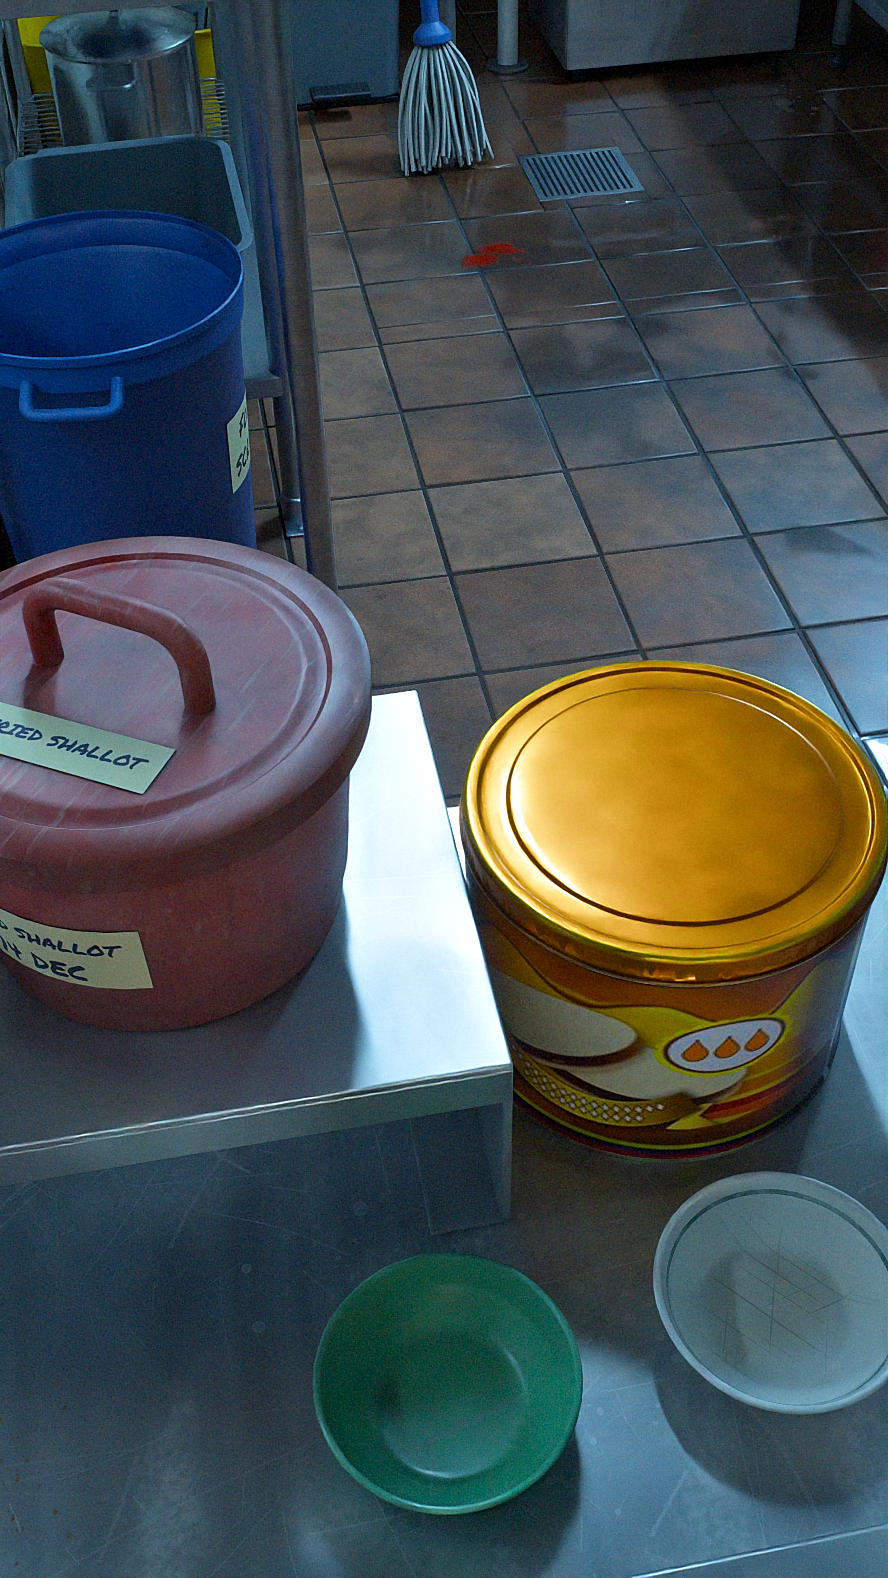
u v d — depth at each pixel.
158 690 0.417
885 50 3.370
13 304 1.775
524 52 3.412
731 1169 0.504
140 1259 0.487
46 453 1.629
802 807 0.476
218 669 0.423
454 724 1.884
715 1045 0.464
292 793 0.389
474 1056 0.436
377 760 0.521
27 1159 0.424
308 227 2.834
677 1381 0.455
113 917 0.398
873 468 2.246
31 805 0.387
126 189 2.226
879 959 0.564
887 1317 0.453
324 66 3.150
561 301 2.617
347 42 3.124
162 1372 0.461
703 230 2.787
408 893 0.479
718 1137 0.500
